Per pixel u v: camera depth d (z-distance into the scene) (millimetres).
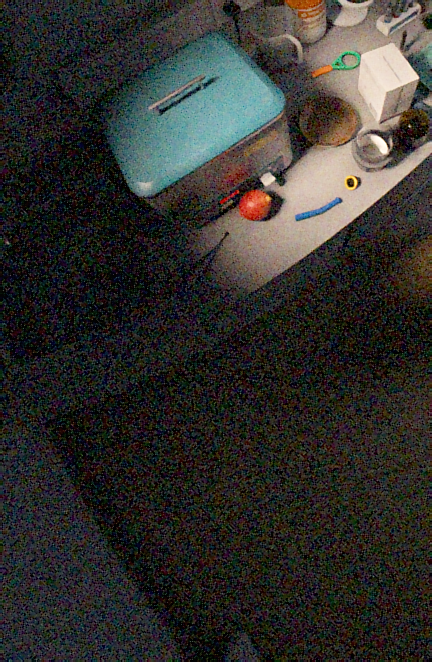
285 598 473
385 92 806
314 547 640
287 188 859
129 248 998
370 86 890
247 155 730
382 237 1499
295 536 691
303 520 741
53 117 950
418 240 1448
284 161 848
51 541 518
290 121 977
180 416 1134
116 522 778
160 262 794
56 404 803
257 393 1166
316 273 1238
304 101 1007
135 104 759
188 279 732
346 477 849
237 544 691
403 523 638
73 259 996
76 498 792
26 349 733
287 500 819
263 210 778
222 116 700
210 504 841
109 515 803
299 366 1214
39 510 618
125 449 1039
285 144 797
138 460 1001
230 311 861
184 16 931
